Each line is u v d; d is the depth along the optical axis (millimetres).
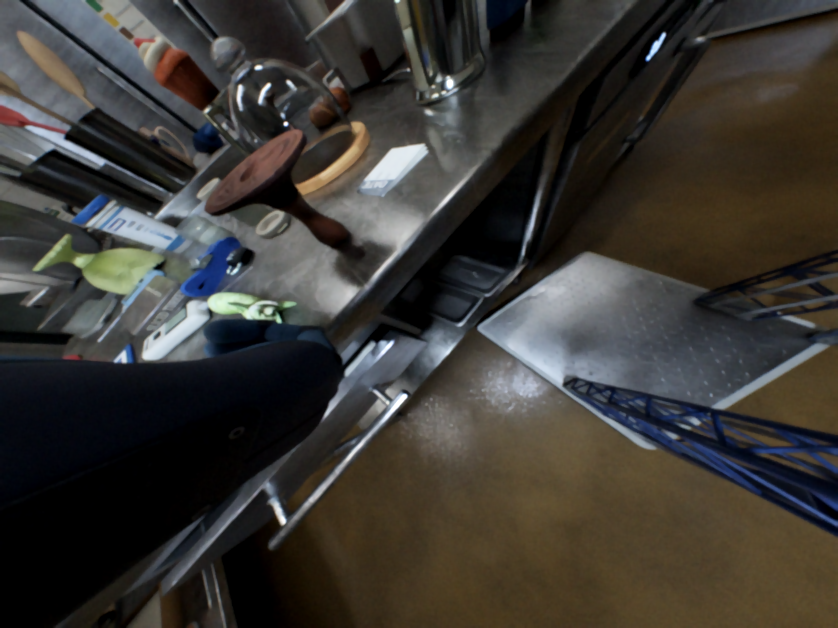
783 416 527
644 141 1005
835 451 134
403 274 190
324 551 804
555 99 192
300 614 749
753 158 794
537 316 699
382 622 656
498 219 661
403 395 242
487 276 772
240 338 85
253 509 232
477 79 245
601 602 517
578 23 210
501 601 580
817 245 630
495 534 640
